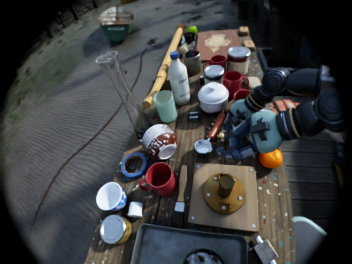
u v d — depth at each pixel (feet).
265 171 1.623
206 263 1.040
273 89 1.147
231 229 1.370
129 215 1.551
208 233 1.297
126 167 1.980
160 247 1.418
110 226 1.463
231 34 3.472
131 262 1.273
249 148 1.086
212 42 3.370
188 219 1.470
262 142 0.977
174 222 1.491
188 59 2.596
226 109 2.217
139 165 1.988
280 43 6.250
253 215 1.368
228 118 1.646
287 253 1.175
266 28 13.756
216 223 1.400
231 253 1.276
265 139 0.956
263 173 1.616
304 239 2.463
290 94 9.482
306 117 0.743
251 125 1.045
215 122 2.017
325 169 3.807
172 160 1.931
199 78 2.610
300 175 3.908
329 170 3.759
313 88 0.931
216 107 2.005
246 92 1.930
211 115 2.210
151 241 1.462
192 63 2.644
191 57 2.624
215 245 1.339
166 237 1.458
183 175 1.748
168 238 1.450
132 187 1.837
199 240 1.389
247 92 1.922
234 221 1.376
